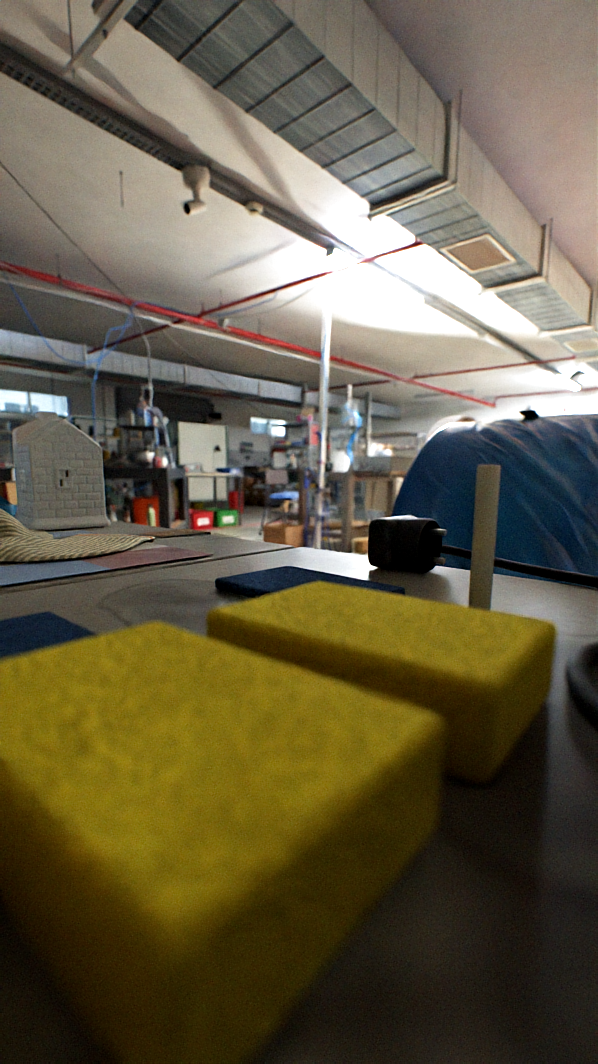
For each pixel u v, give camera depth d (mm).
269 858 55
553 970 66
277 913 55
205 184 3021
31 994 63
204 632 207
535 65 2288
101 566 338
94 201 3465
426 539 354
